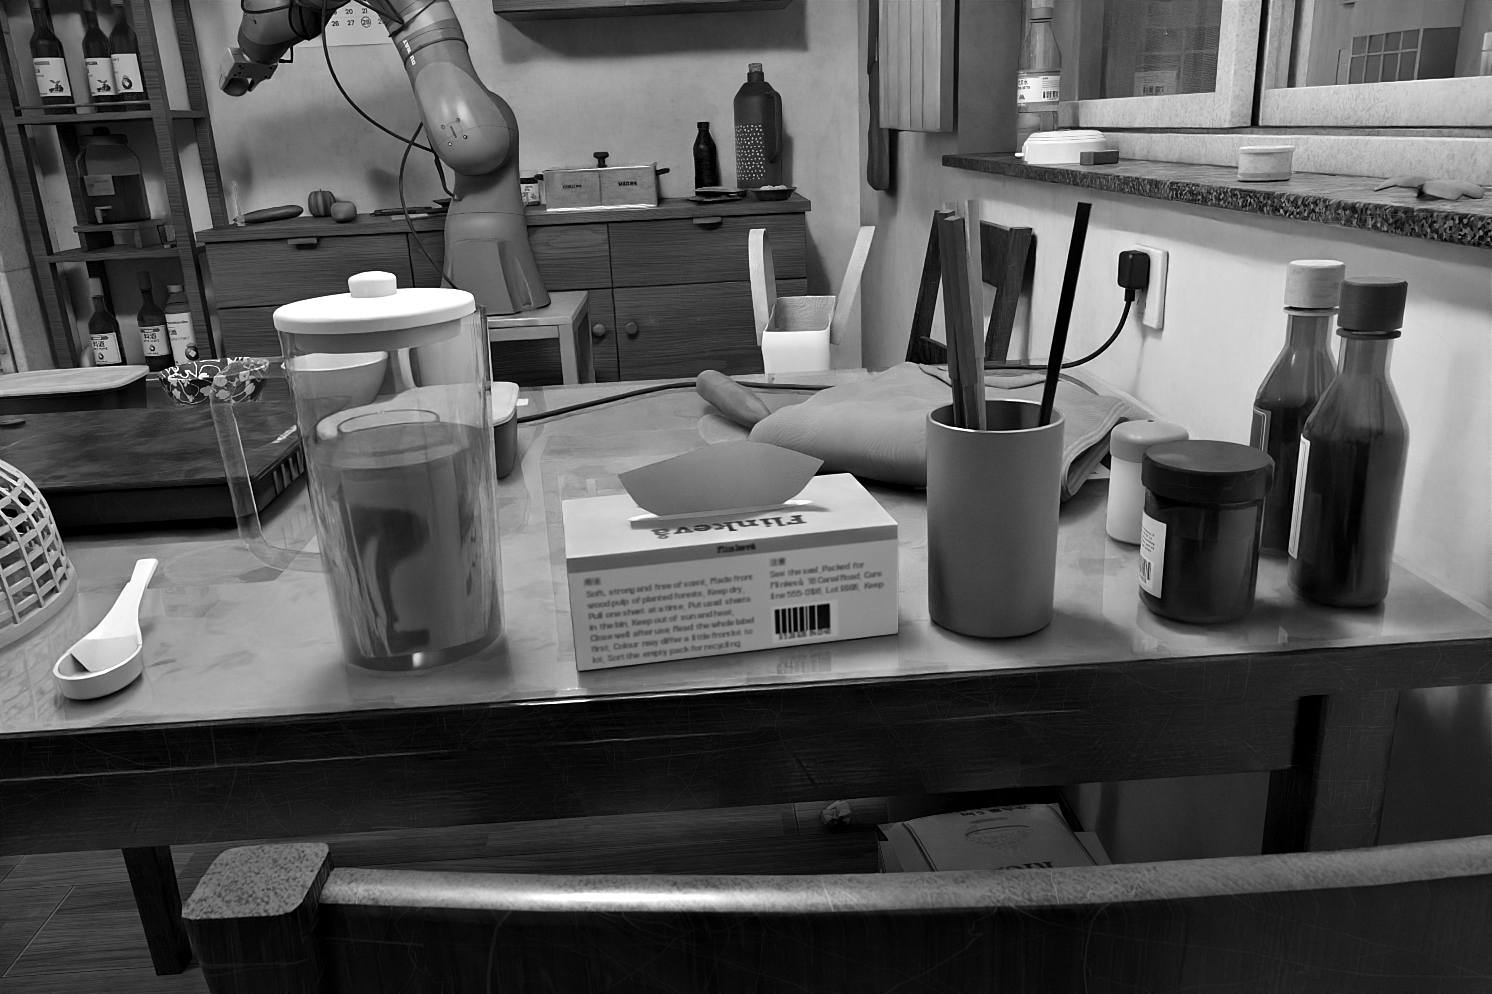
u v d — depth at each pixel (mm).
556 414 1232
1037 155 1590
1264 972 262
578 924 262
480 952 266
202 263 3240
